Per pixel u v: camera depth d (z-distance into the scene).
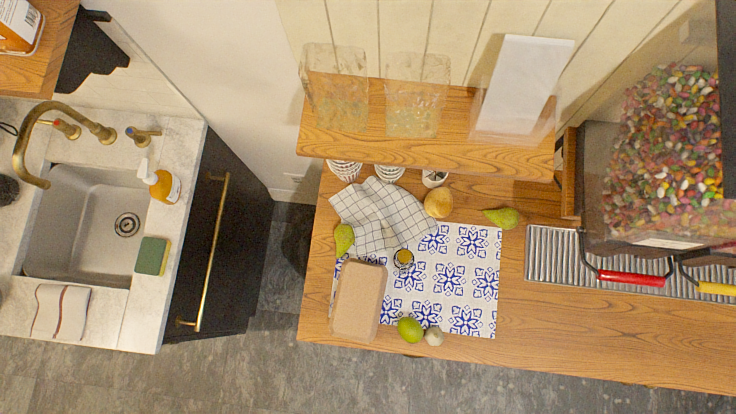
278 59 0.952
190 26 0.872
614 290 1.208
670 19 0.653
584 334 1.201
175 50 0.966
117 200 1.470
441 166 0.869
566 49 0.683
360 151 0.879
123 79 1.113
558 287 1.228
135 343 1.182
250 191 1.815
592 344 1.195
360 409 1.997
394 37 0.775
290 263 2.141
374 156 0.877
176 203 1.260
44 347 2.082
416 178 1.302
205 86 1.117
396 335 1.210
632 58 0.753
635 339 1.195
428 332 1.185
